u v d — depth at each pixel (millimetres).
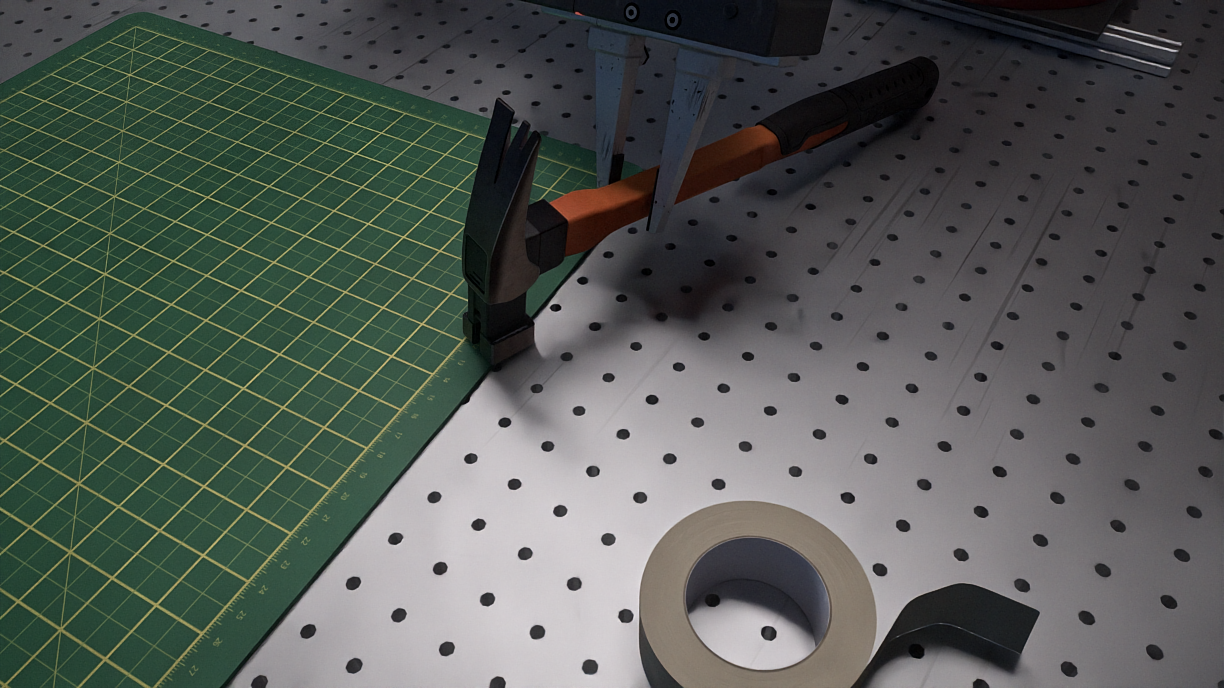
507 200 377
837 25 677
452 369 447
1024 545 380
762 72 634
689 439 420
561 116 601
